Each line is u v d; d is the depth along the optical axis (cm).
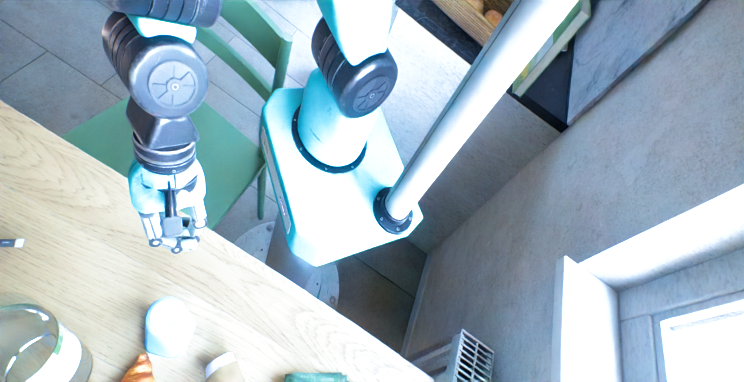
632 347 73.0
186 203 46.3
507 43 41.2
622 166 82.4
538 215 103.9
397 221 69.8
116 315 63.2
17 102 141.5
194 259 70.8
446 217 159.0
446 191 148.5
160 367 62.5
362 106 60.8
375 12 47.6
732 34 73.1
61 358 48.1
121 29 36.0
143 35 34.8
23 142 68.8
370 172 74.6
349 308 155.9
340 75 55.7
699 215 63.2
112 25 36.6
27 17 155.7
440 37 108.3
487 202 142.7
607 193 82.6
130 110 41.3
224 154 113.6
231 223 151.5
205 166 109.8
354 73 54.4
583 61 120.3
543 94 113.1
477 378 87.3
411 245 181.7
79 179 69.5
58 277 62.6
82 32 161.7
